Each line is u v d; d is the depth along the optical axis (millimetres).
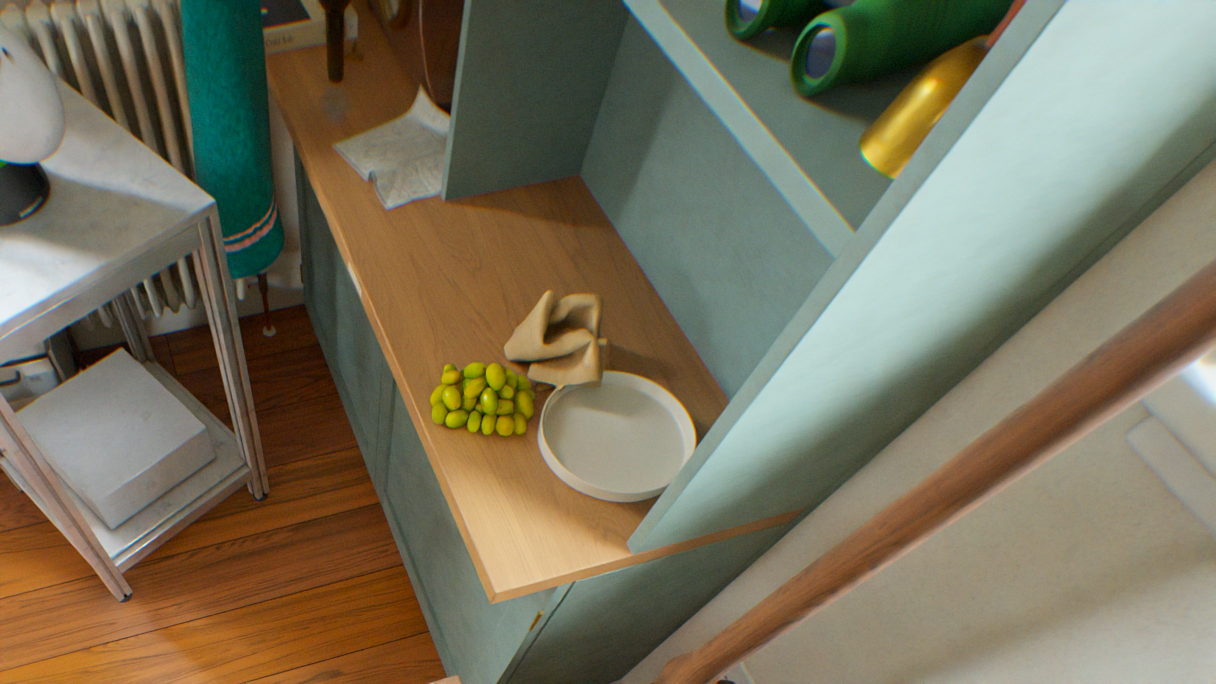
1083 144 365
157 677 1459
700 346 826
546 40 789
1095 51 313
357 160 968
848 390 535
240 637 1496
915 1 416
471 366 770
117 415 1412
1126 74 331
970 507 368
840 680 793
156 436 1392
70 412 1414
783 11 460
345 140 985
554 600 785
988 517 588
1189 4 305
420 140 986
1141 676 515
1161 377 280
